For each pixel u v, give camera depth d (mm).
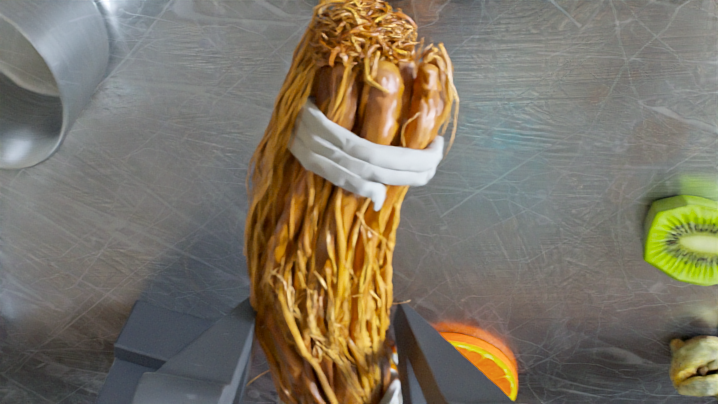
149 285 378
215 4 272
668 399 378
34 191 348
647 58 261
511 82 275
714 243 296
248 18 274
